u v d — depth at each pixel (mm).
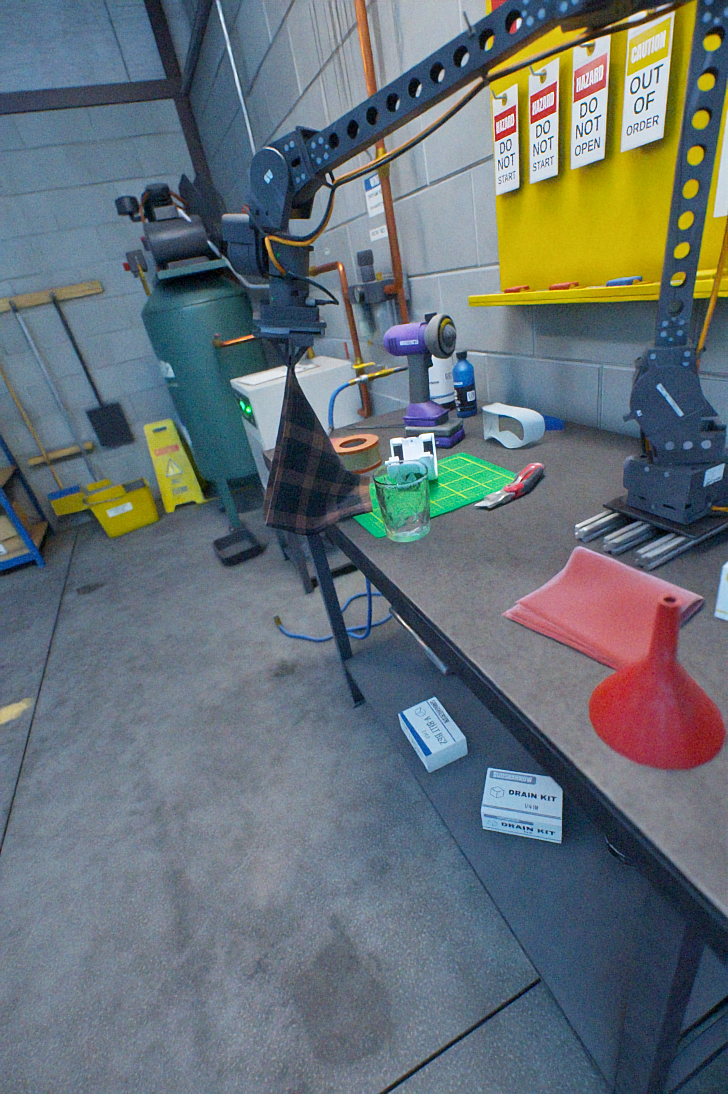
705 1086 851
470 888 1178
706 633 502
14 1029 1109
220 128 2813
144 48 3152
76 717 1964
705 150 510
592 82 807
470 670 545
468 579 663
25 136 2976
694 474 600
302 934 1161
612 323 966
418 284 1539
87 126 3064
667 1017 516
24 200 3079
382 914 1166
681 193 511
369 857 1286
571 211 945
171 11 3127
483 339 1346
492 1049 937
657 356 578
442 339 1002
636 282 825
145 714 1906
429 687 1480
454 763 1244
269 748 1654
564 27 492
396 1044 967
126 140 3158
